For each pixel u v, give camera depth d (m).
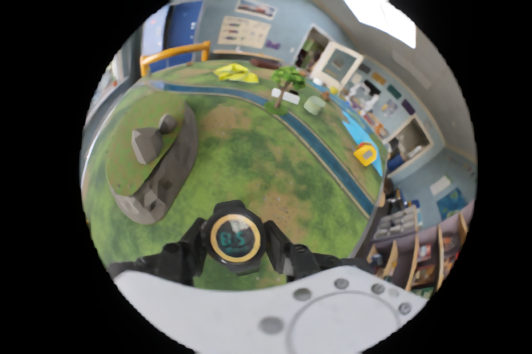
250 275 0.092
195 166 0.135
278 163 0.191
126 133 0.057
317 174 0.211
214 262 0.087
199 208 0.113
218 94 0.242
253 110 0.247
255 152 0.185
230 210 0.076
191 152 0.133
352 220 0.185
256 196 0.149
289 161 0.202
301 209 0.162
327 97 0.530
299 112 0.323
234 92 0.269
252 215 0.080
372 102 1.936
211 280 0.072
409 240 0.570
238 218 0.075
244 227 0.073
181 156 0.114
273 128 0.234
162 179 0.085
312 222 0.157
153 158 0.074
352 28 0.758
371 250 1.002
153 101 0.105
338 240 0.153
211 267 0.082
